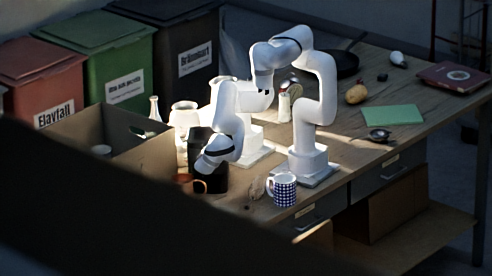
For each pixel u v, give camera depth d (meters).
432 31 7.664
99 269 0.957
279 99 5.323
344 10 8.564
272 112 5.439
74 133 4.931
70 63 6.219
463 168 6.899
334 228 5.862
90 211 1.036
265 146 5.116
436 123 5.296
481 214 5.874
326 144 5.153
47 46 6.395
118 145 5.020
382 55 5.963
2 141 1.157
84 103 6.514
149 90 6.715
